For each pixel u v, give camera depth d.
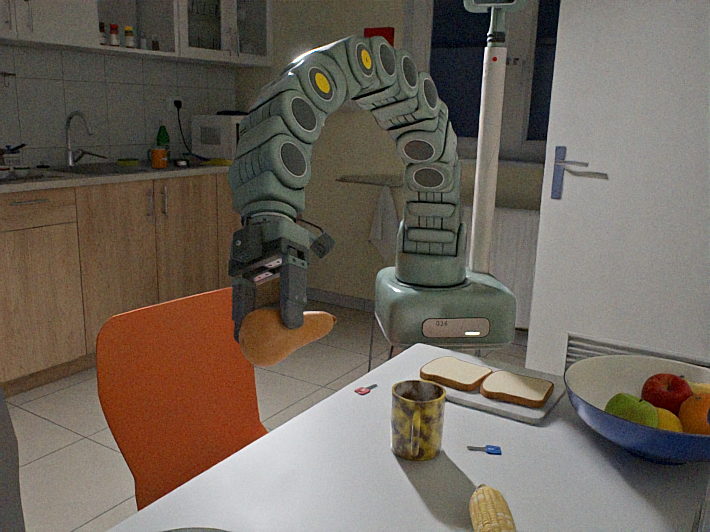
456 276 1.518
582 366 1.093
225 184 3.573
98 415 2.635
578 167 2.585
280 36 4.049
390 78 1.124
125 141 3.662
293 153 0.836
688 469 0.951
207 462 1.413
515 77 3.432
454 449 0.988
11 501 1.058
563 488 0.893
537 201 3.380
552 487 0.895
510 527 0.739
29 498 2.075
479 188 1.631
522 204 3.425
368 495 0.864
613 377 1.116
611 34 2.435
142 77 3.693
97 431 2.507
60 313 2.841
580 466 0.951
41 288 2.748
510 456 0.973
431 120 1.264
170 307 1.375
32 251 2.689
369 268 4.014
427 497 0.864
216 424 1.456
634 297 2.571
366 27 3.721
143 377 1.330
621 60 2.435
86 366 3.067
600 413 0.915
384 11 3.643
